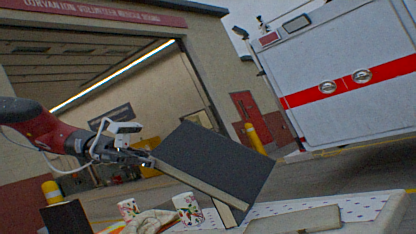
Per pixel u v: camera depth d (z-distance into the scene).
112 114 13.129
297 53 3.121
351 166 4.208
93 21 6.152
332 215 0.771
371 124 2.885
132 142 12.804
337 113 3.029
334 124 3.067
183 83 10.610
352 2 2.777
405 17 2.591
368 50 2.772
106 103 13.197
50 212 0.980
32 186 4.323
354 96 2.913
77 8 5.975
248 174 0.716
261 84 9.688
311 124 3.194
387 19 2.649
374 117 2.859
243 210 0.688
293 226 0.775
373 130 2.887
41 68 8.508
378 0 2.669
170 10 7.971
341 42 2.879
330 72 2.985
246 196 0.673
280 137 9.227
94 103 13.660
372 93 2.826
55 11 5.623
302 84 3.157
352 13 2.782
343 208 0.830
